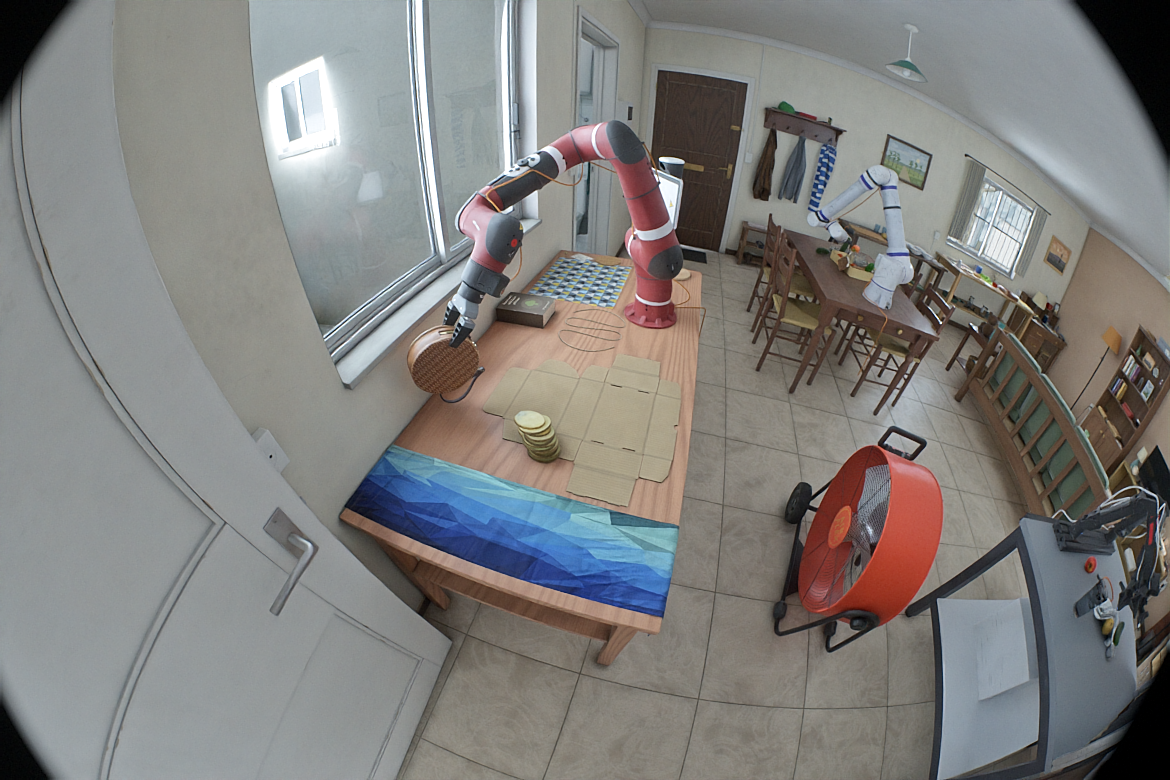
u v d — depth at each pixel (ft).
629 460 3.068
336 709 1.894
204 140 0.941
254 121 1.154
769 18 5.786
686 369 3.981
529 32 3.317
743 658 3.828
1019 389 5.008
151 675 0.615
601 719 3.382
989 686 1.933
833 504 4.569
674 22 8.114
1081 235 4.904
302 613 1.632
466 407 3.494
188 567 0.951
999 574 3.823
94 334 0.526
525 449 3.145
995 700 1.836
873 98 7.511
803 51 7.454
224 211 1.226
